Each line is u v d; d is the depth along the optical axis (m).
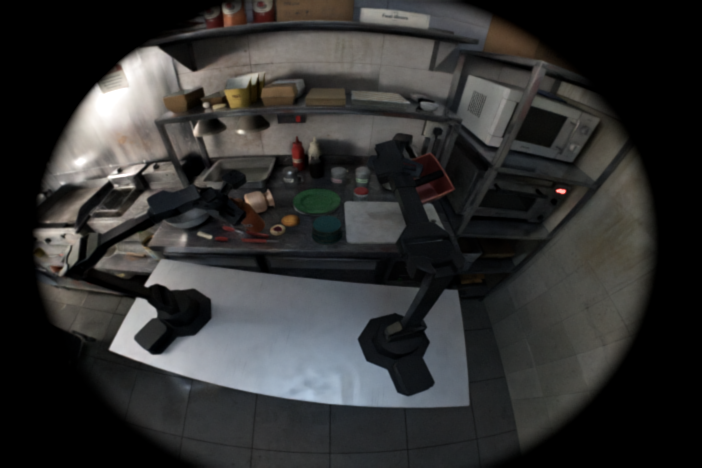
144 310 0.718
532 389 0.982
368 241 0.887
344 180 1.121
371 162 0.672
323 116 1.085
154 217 0.435
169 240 0.861
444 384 0.613
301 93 0.889
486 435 0.976
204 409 1.038
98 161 1.149
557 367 0.869
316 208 0.998
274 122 1.100
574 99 0.766
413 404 0.572
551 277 1.028
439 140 1.154
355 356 0.678
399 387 0.603
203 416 1.007
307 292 0.831
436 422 1.058
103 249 0.393
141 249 1.116
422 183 0.734
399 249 0.449
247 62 0.826
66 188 1.178
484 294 1.537
